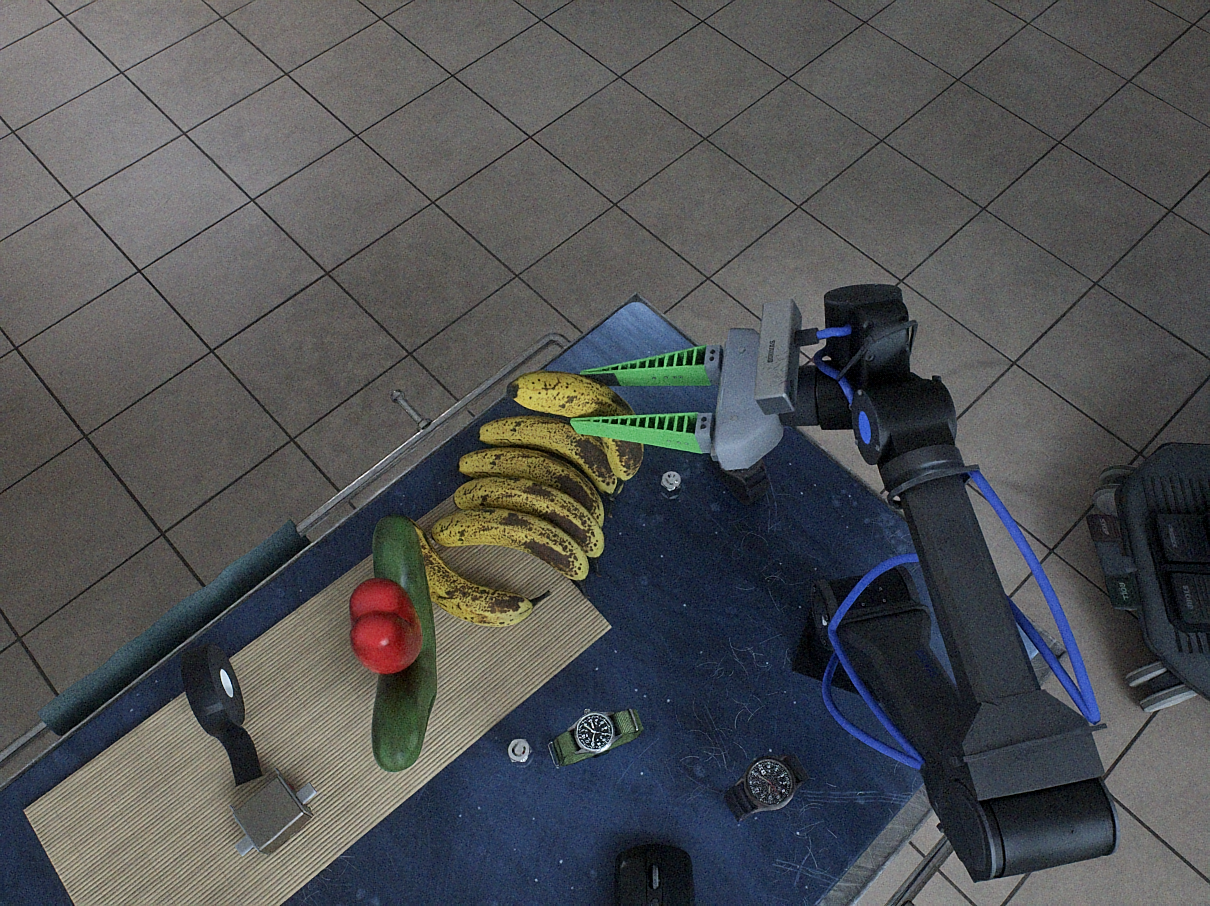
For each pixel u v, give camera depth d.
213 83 2.475
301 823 0.896
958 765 0.592
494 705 0.956
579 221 2.244
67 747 0.946
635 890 0.852
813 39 2.528
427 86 2.461
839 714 0.736
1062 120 2.380
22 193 2.305
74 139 2.387
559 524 0.997
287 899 0.879
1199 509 1.705
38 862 0.897
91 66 2.509
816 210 2.252
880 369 0.720
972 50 2.501
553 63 2.495
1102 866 1.584
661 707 0.957
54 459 1.964
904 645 0.795
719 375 0.825
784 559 1.030
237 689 0.954
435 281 2.167
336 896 0.880
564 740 0.896
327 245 2.219
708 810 0.911
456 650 0.983
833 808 0.911
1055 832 0.577
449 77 2.478
